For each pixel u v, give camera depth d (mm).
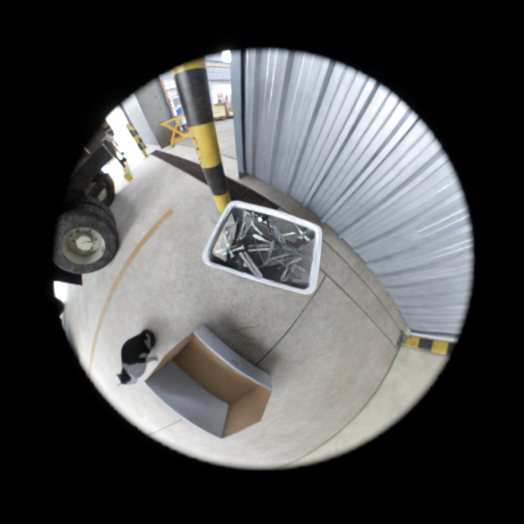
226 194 596
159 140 1087
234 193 900
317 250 504
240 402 386
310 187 620
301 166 533
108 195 655
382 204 339
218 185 499
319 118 235
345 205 540
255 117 358
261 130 436
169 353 313
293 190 738
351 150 279
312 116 235
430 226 171
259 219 541
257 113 334
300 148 417
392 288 579
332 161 377
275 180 762
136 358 287
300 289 446
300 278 485
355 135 211
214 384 454
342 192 491
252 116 349
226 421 246
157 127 801
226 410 337
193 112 136
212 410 289
